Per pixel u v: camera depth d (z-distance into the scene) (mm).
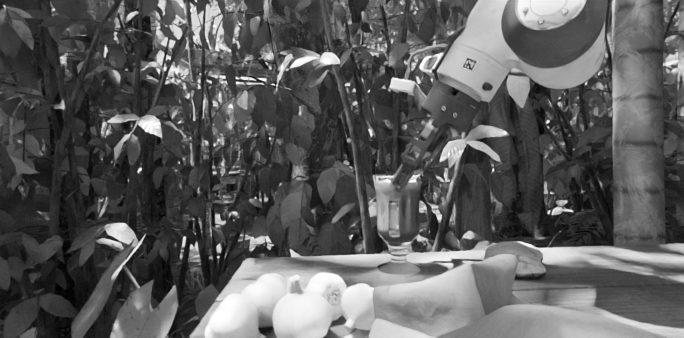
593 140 1491
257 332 360
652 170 1186
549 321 234
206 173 2065
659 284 512
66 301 1199
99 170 2180
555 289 506
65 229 1707
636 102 1198
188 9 4006
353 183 1459
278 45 1878
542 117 2885
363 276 575
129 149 1089
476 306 303
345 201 1422
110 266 994
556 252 678
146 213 2004
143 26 2768
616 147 1256
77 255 1256
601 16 389
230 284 550
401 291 329
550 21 396
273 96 1364
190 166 2550
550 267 592
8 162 1026
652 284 511
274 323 358
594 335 210
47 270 1234
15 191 1358
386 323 258
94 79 1988
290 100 1474
